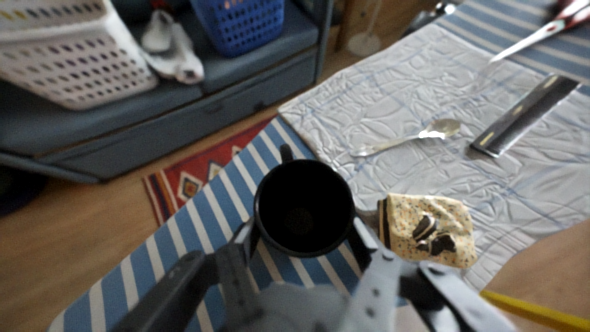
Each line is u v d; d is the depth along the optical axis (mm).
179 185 1227
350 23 1823
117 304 200
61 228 1150
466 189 234
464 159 249
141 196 1212
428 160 251
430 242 169
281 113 292
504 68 302
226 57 1041
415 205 187
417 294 79
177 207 1168
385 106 289
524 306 444
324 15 1100
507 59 309
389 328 51
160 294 70
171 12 1074
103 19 721
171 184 1232
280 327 57
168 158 1318
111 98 917
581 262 1011
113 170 1168
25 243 1127
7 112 914
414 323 709
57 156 969
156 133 1100
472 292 68
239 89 1154
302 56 1222
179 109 1061
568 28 317
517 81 291
